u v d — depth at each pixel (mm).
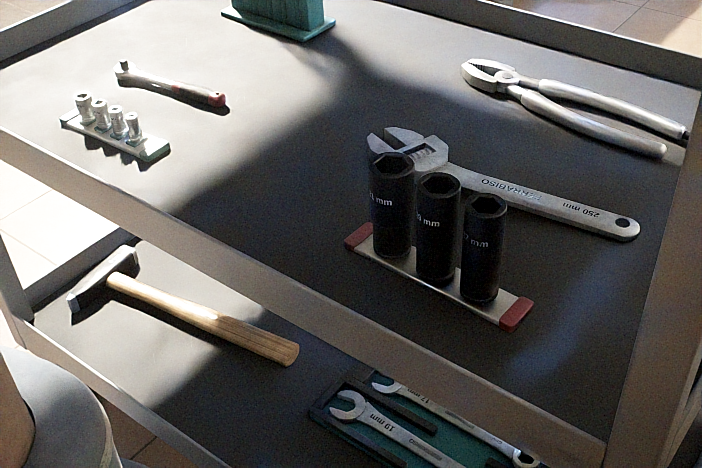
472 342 555
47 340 990
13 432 533
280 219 669
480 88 815
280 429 908
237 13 970
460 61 867
